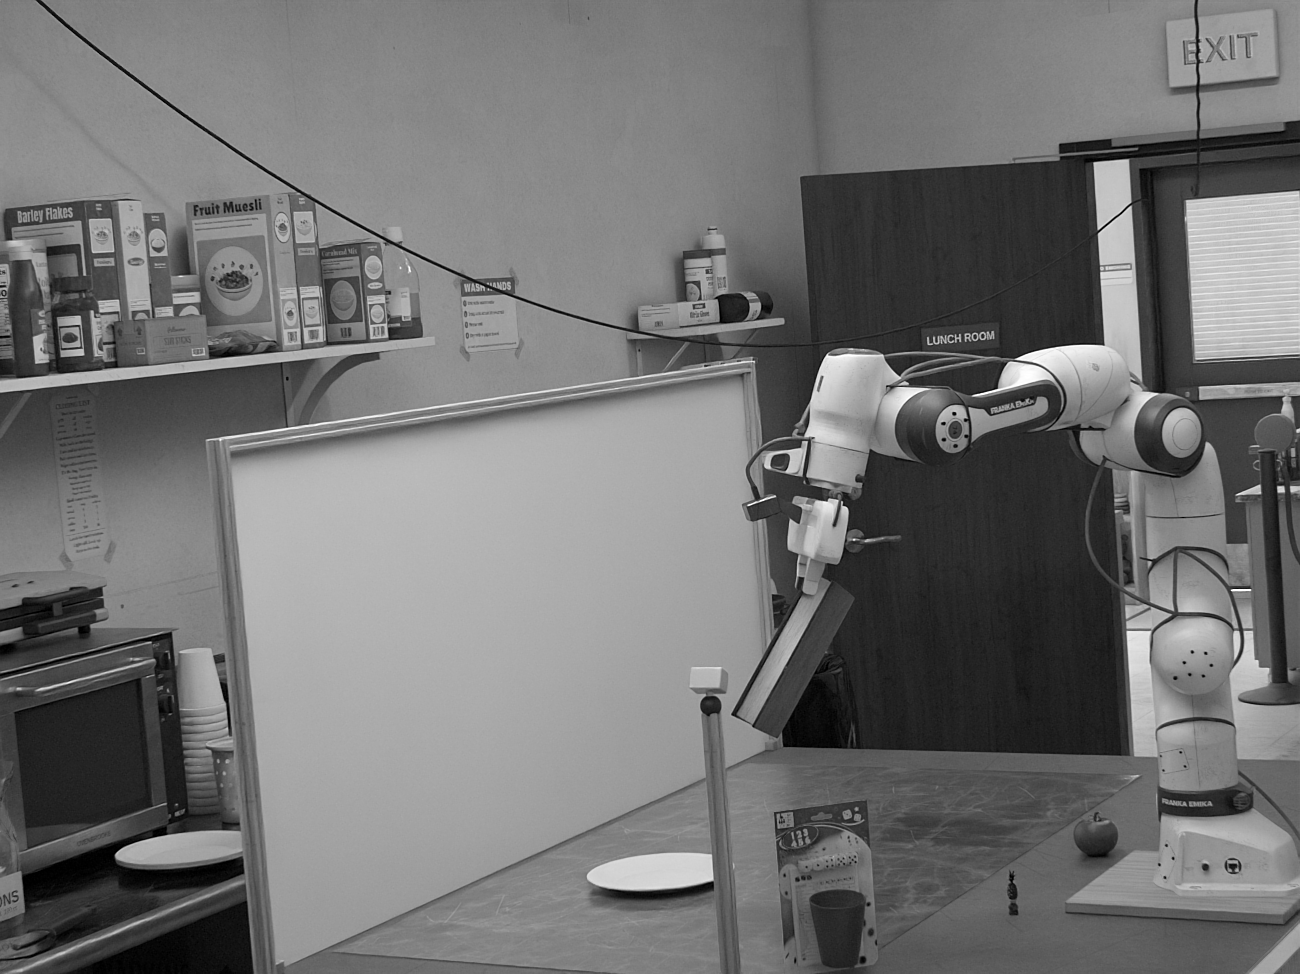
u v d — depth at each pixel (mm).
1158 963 3287
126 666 4109
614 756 4430
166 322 4609
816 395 3290
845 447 3268
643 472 4547
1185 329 12658
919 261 7189
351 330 5208
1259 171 12400
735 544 4854
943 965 3354
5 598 4139
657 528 4587
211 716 4464
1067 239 7384
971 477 7290
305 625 3663
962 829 4131
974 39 7566
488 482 4099
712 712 3184
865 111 7755
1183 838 3562
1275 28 7120
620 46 6745
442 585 3975
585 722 4347
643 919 3708
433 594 3952
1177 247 12632
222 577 3497
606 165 6661
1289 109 7152
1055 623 7427
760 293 7025
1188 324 12649
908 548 7217
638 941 3587
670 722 4610
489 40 6166
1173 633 3501
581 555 4350
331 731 3711
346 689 3746
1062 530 7422
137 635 4263
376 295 5189
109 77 4932
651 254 6866
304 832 3648
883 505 7178
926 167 7682
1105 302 12663
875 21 7708
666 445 4625
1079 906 3560
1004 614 7355
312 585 3680
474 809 4038
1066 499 7423
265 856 3536
